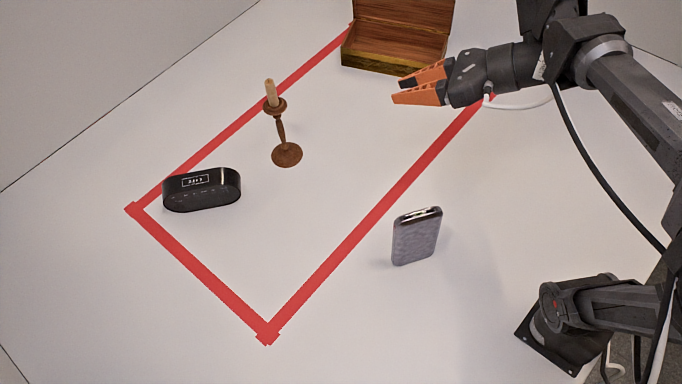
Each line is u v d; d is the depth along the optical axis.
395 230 0.684
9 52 0.801
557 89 0.516
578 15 0.553
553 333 0.652
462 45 1.034
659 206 0.811
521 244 0.794
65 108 0.931
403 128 0.933
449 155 0.893
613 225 0.800
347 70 1.021
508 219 0.819
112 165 0.938
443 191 0.856
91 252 0.845
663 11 0.915
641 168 0.850
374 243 0.814
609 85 0.455
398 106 0.961
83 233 0.865
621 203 0.422
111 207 0.889
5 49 0.793
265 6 1.146
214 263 0.817
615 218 0.806
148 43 0.991
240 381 0.717
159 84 1.040
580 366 0.682
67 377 0.738
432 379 0.699
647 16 0.940
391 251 0.759
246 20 1.125
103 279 0.817
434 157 0.893
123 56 0.964
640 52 0.988
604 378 0.671
